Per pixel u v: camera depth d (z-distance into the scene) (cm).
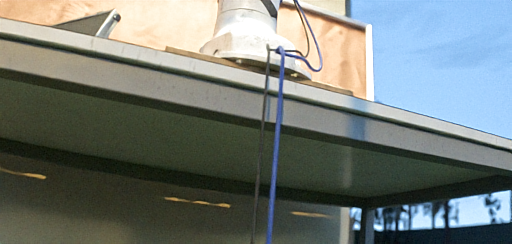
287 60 53.4
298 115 50.6
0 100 64.2
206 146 81.8
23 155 101.4
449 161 60.5
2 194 114.6
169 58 45.2
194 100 46.1
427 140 57.8
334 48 158.4
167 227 131.7
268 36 53.6
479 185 90.8
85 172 126.9
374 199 133.8
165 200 134.0
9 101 64.2
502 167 63.4
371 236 134.9
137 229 128.0
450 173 88.0
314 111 51.6
